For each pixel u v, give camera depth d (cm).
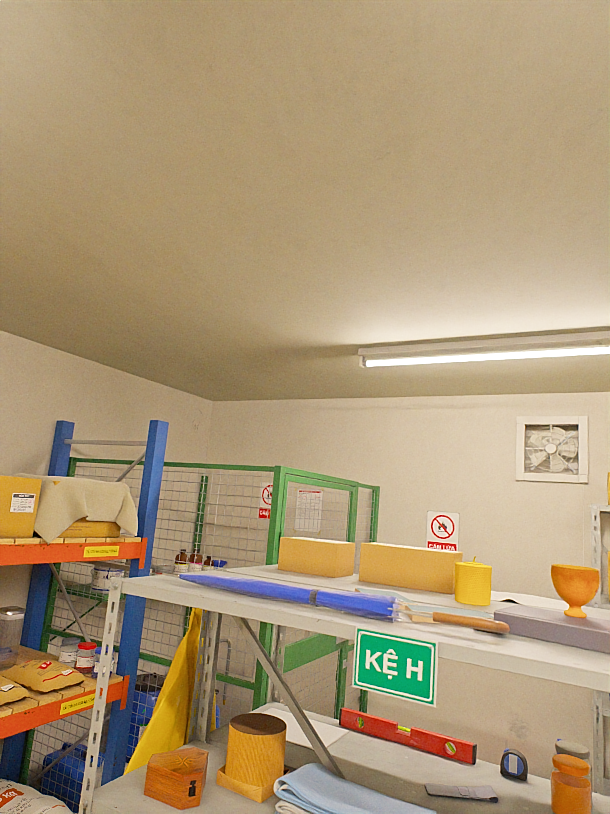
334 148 125.4
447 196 140.4
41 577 308.6
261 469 265.6
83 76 110.0
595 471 315.6
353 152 126.3
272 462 419.4
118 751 260.9
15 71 110.2
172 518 414.4
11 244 190.1
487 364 285.5
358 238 165.7
